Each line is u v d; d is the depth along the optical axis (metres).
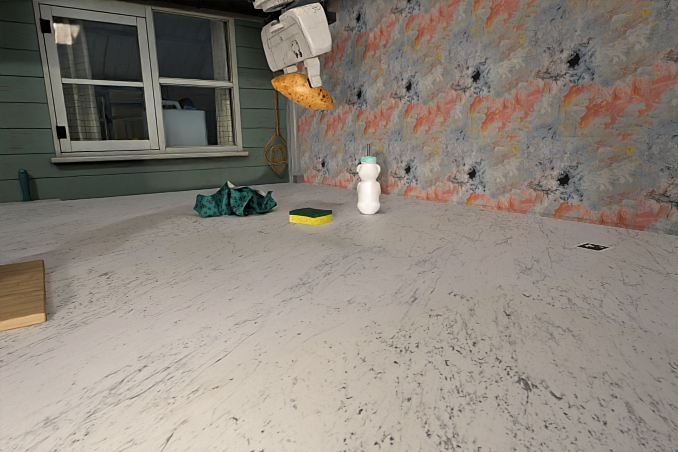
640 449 0.271
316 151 1.871
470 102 1.180
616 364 0.371
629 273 0.612
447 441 0.281
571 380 0.349
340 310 0.500
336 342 0.422
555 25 0.966
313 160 1.902
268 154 2.601
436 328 0.448
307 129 1.909
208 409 0.320
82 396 0.340
